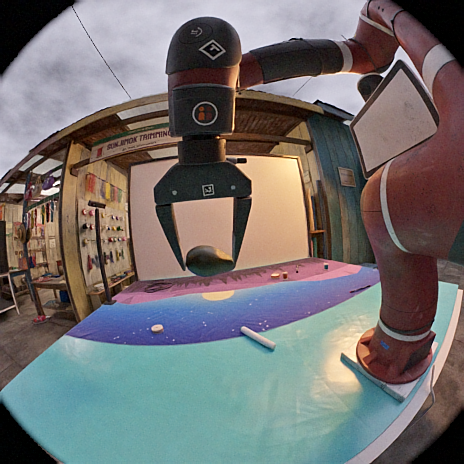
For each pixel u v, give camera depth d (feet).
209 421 0.493
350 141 5.877
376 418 0.218
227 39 0.256
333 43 0.343
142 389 0.669
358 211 5.932
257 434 0.392
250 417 0.516
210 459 0.234
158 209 0.665
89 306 4.815
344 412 0.373
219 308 2.080
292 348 1.104
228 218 4.243
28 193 2.981
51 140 2.654
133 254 3.698
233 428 0.445
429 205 0.213
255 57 0.536
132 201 3.713
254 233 4.393
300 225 4.681
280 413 0.513
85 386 0.479
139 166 3.707
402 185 0.319
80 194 4.906
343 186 5.735
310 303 1.848
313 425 0.369
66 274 3.879
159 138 4.790
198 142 0.506
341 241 5.755
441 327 0.422
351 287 1.992
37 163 3.206
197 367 0.983
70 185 4.151
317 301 1.856
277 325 1.506
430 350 0.317
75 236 4.621
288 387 0.705
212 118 0.382
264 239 4.454
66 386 0.366
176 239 0.785
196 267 0.920
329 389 0.585
